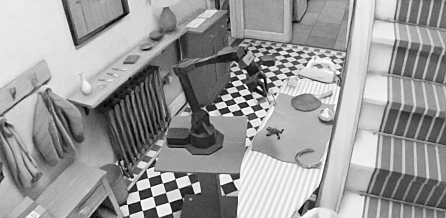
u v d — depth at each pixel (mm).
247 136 2890
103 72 2179
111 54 2260
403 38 1439
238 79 3692
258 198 1251
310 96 1770
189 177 2527
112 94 2353
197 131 1582
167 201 2339
